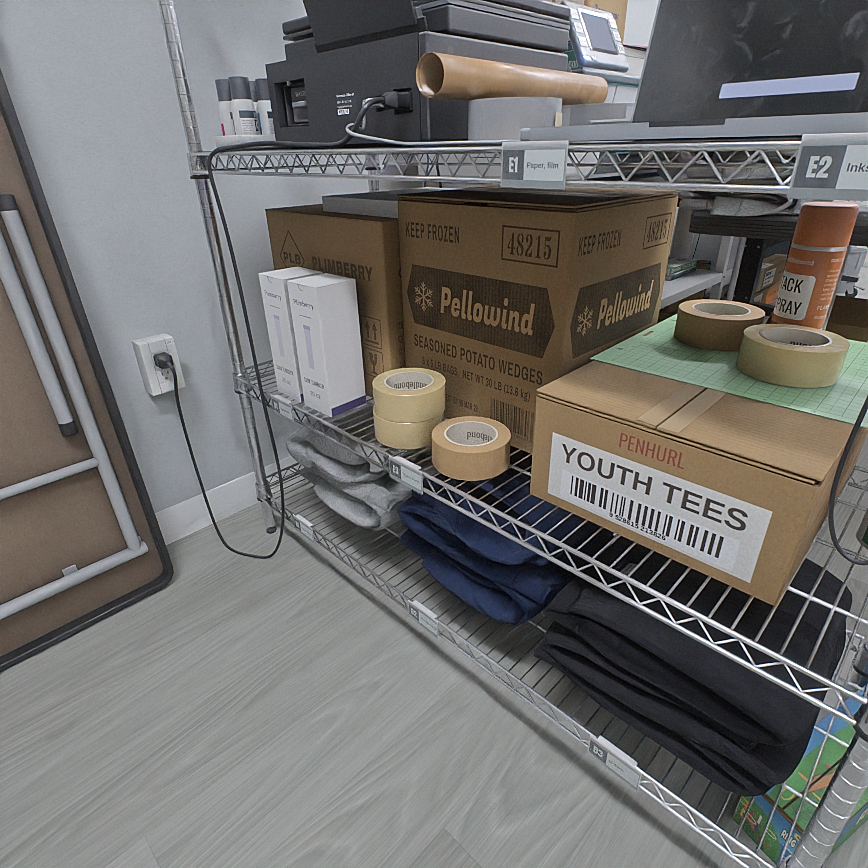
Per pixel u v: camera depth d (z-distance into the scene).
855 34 0.515
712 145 0.414
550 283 0.737
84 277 1.078
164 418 1.279
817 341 0.724
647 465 0.623
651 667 0.728
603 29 1.173
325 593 1.215
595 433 0.657
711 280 1.883
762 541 0.560
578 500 0.711
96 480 1.110
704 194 1.368
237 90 0.935
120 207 1.085
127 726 0.941
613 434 0.640
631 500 0.653
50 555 1.081
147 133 1.079
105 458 1.089
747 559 0.578
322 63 0.827
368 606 1.178
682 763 0.868
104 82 1.006
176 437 1.313
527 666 1.035
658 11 0.630
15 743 0.918
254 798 0.833
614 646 0.759
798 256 0.739
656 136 0.448
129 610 1.180
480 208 0.777
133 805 0.827
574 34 1.102
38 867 0.757
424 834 0.785
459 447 0.794
